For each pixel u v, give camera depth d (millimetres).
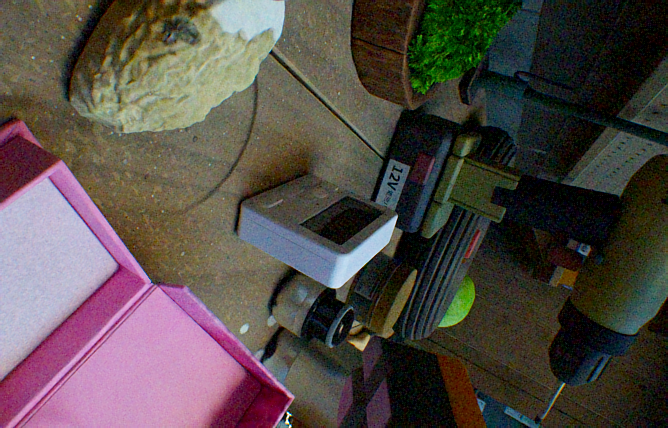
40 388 134
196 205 196
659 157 333
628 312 343
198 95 132
